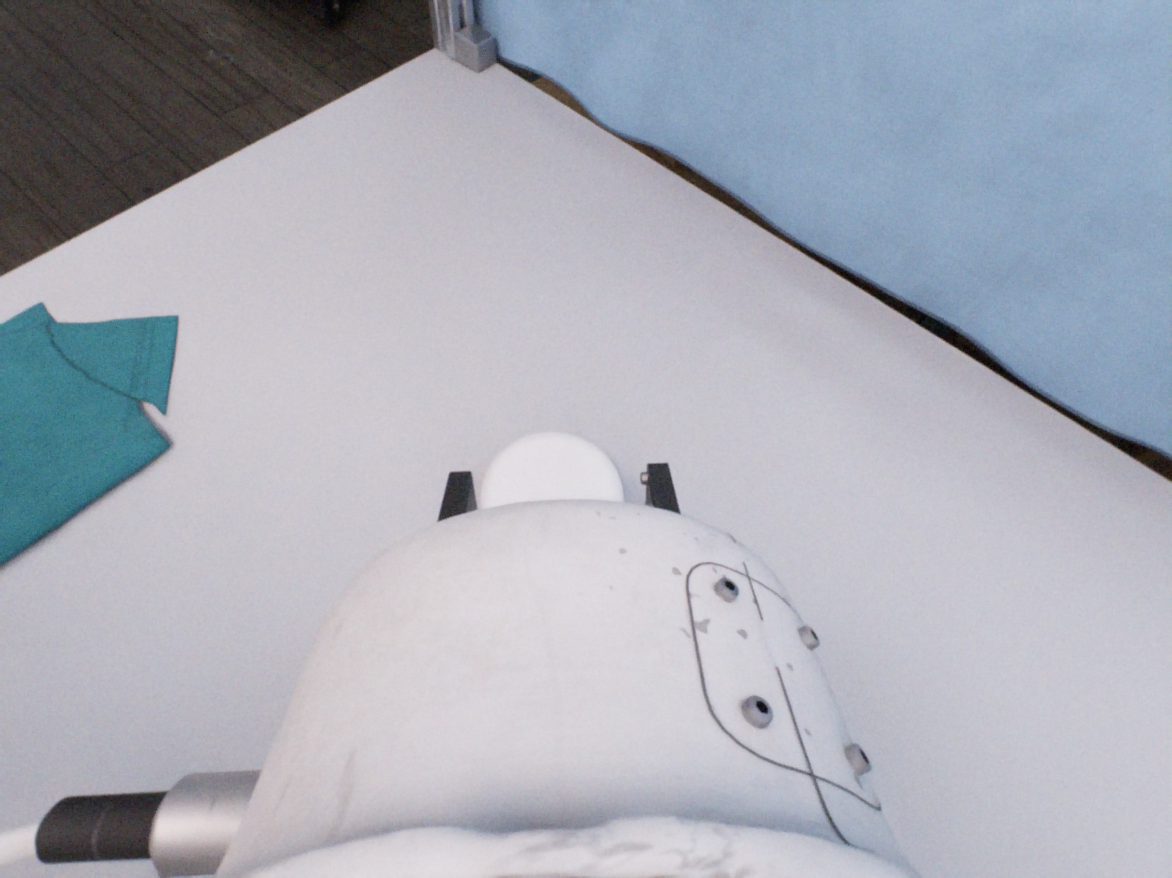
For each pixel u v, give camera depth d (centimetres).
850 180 46.1
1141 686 37.5
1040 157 38.0
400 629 7.2
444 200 51.6
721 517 40.3
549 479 34.3
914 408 45.7
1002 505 42.5
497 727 5.9
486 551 8.0
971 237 43.8
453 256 48.8
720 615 7.4
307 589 35.9
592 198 53.2
